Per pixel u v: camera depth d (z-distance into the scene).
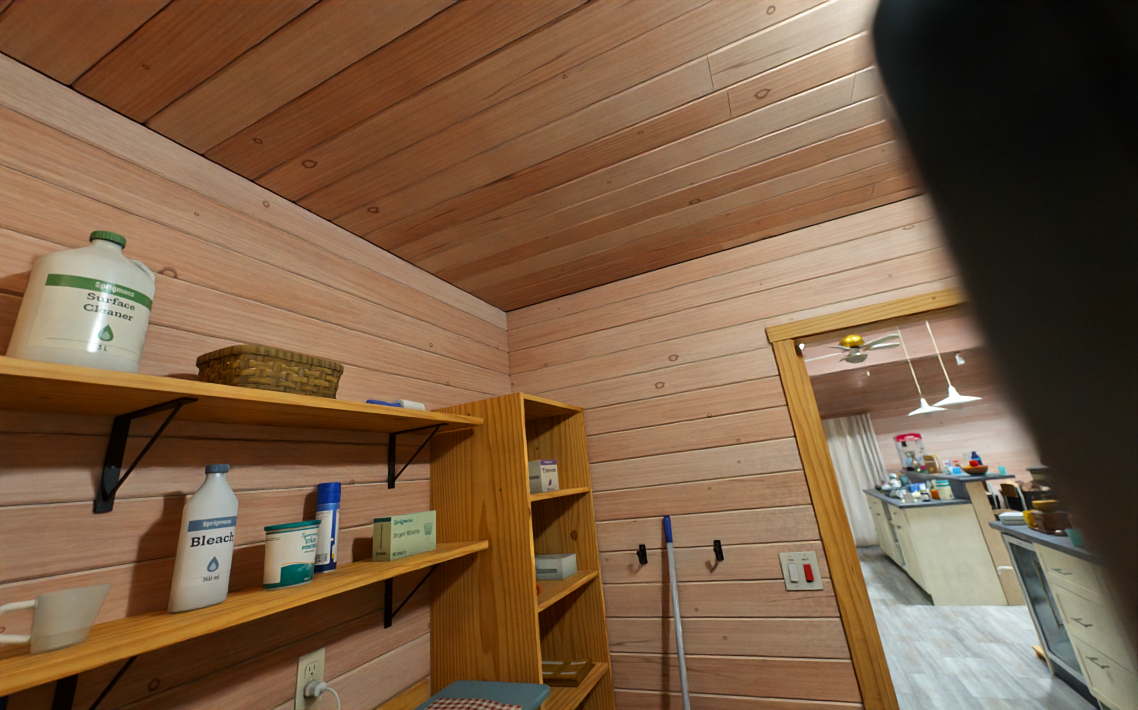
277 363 0.968
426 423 1.381
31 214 0.839
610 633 1.780
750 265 1.918
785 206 1.691
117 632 0.708
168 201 1.050
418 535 1.290
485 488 1.509
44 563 0.760
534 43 0.956
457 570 1.476
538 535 1.939
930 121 0.055
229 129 1.078
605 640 1.725
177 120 1.038
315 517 1.150
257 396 0.886
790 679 1.516
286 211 1.326
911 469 6.456
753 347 1.830
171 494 0.938
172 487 0.939
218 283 1.110
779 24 0.980
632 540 1.834
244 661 0.990
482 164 1.291
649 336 2.022
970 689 2.801
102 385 0.689
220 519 0.876
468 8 0.872
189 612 0.804
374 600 1.306
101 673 0.791
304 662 1.091
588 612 1.776
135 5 0.802
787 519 1.634
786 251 1.871
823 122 1.284
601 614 1.755
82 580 0.795
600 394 2.049
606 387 2.045
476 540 1.475
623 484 1.905
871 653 1.437
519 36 0.938
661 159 1.357
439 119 1.120
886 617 4.132
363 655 1.238
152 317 0.973
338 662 1.172
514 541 1.420
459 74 1.007
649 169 1.396
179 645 0.894
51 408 0.776
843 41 1.038
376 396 1.477
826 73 1.119
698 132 1.269
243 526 1.043
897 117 0.059
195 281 1.066
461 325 1.992
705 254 1.999
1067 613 2.480
